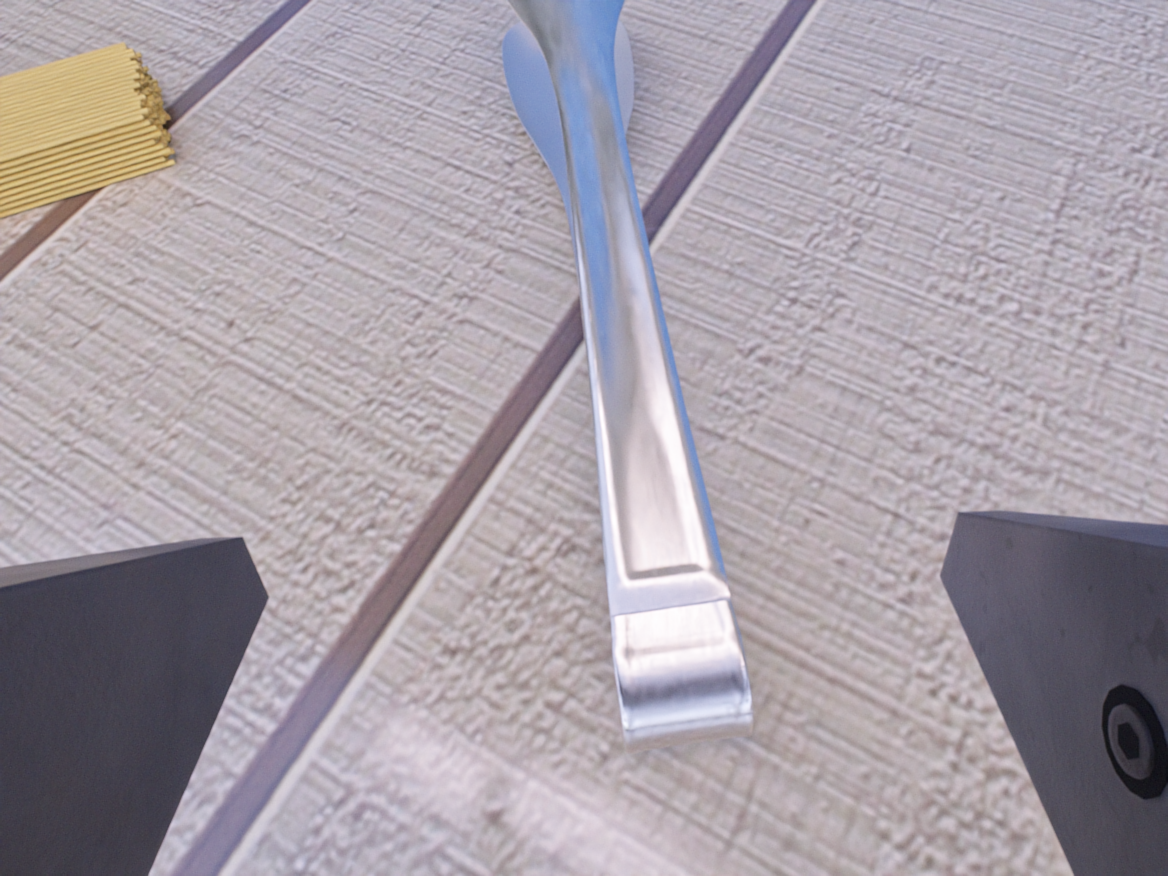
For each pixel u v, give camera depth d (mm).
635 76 297
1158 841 62
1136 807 64
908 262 251
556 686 196
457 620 205
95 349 252
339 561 214
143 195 282
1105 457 217
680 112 287
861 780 183
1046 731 78
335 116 296
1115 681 66
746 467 221
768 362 236
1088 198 259
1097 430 220
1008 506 212
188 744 87
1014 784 181
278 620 208
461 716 194
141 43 322
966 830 177
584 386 236
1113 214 255
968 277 247
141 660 79
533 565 211
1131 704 64
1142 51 289
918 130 277
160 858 183
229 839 184
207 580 92
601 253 198
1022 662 82
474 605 207
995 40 296
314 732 194
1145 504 210
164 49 319
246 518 222
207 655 91
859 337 239
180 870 182
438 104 296
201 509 224
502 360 242
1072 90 282
